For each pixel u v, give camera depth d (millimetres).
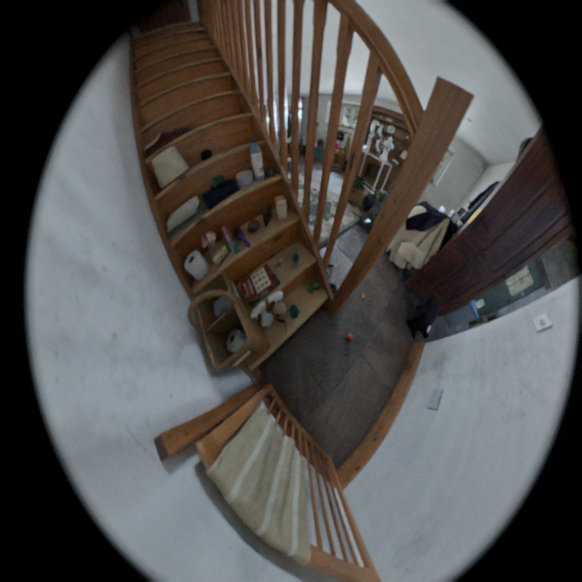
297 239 885
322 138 2994
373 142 1954
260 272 699
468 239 395
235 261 579
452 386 309
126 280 113
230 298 423
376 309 1126
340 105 193
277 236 717
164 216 342
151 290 210
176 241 384
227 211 539
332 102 190
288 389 815
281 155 534
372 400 777
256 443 231
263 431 303
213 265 542
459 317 855
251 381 665
